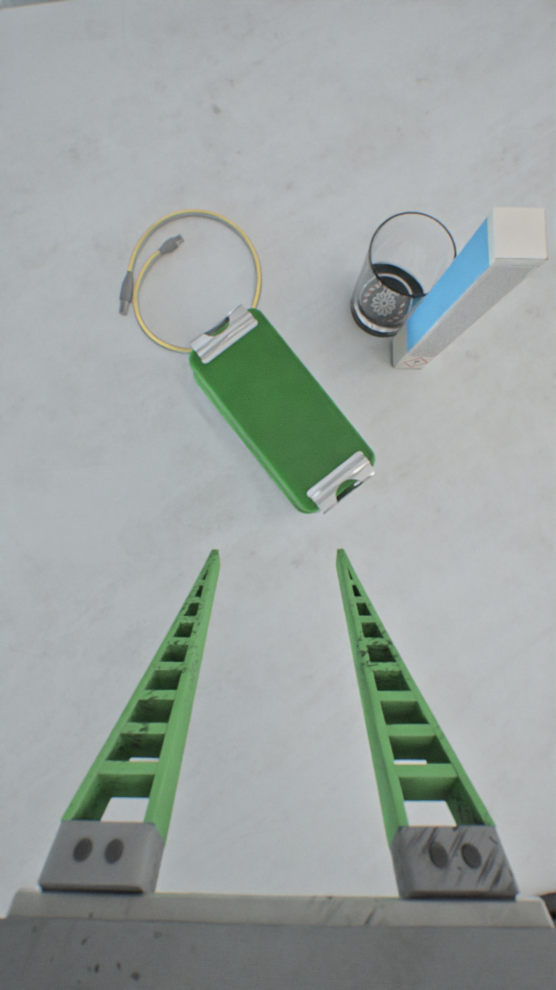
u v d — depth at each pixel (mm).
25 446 405
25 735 390
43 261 416
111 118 426
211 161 425
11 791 387
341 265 421
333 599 403
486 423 415
